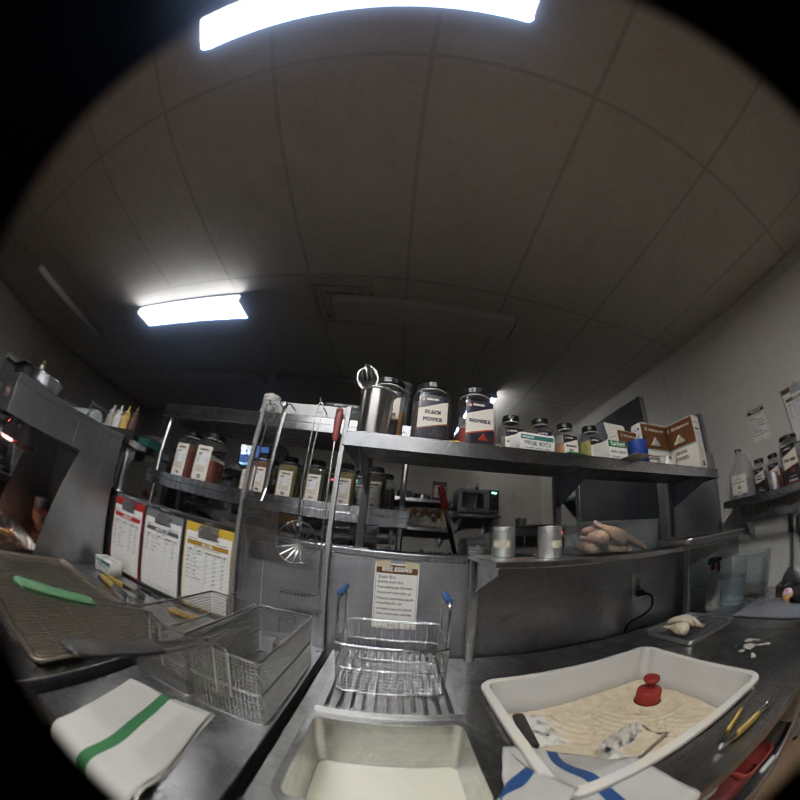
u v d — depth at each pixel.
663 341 1.670
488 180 0.889
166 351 2.009
